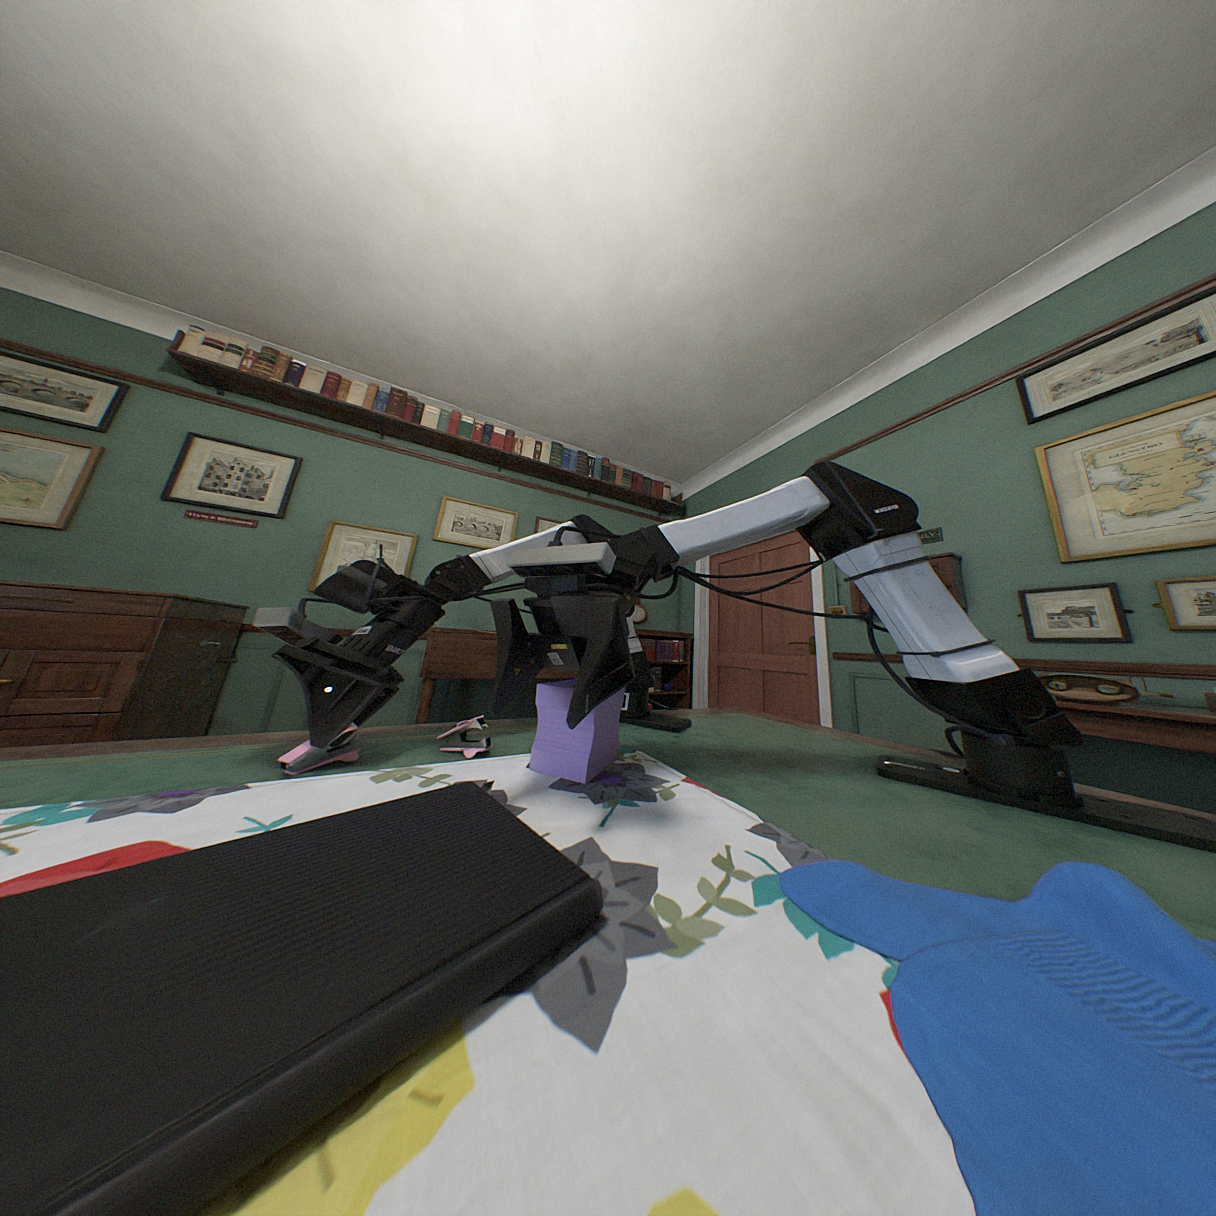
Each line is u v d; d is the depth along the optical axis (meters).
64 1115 0.070
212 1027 0.087
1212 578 0.911
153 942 0.109
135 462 1.561
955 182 1.065
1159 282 1.082
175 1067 0.078
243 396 1.788
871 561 0.336
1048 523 1.196
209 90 0.953
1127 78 0.864
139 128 1.033
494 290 1.460
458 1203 0.069
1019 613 1.218
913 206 1.126
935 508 1.489
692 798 0.265
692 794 0.272
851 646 1.689
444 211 1.198
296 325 1.671
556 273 1.381
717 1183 0.074
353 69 0.906
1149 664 0.975
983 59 0.846
